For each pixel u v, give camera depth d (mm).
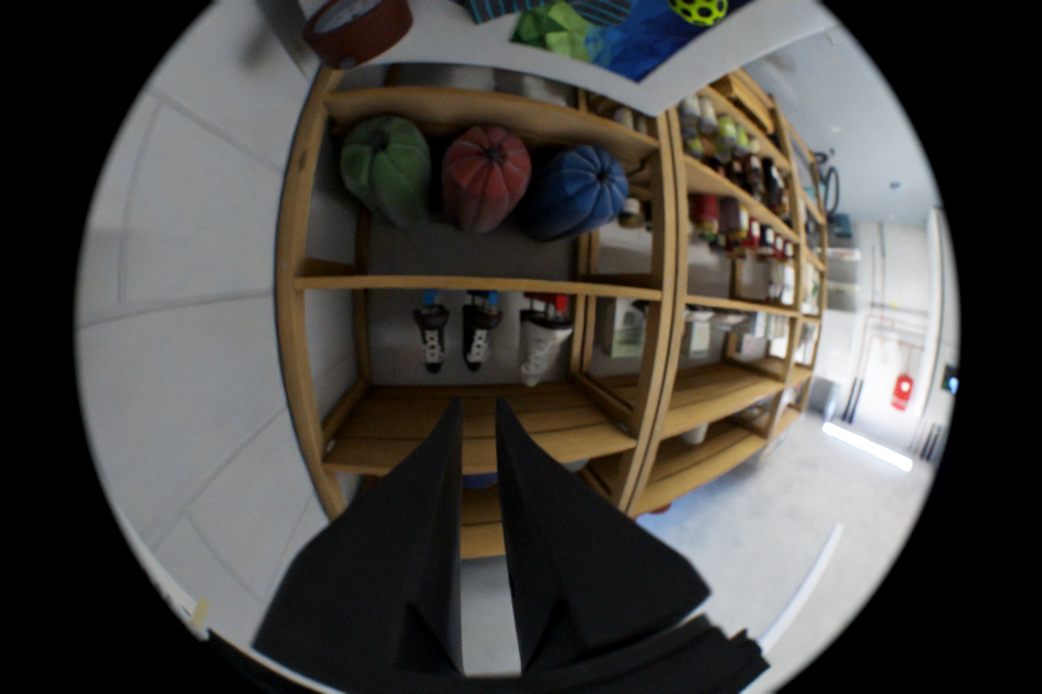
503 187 433
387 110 344
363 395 741
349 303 678
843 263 1344
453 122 415
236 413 206
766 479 1018
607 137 440
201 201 124
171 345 105
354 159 330
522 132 467
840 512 444
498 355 882
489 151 386
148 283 70
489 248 817
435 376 840
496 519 615
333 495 386
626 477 559
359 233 663
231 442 183
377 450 451
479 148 396
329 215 488
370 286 354
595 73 266
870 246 927
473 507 655
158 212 66
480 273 823
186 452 102
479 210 478
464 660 357
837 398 1290
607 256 924
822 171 841
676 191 461
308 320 438
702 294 1090
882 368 813
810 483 797
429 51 223
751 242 664
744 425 1003
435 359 562
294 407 342
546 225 602
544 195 512
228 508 138
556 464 52
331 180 459
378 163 341
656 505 632
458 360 851
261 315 280
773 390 749
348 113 322
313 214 412
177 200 88
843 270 1357
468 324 570
